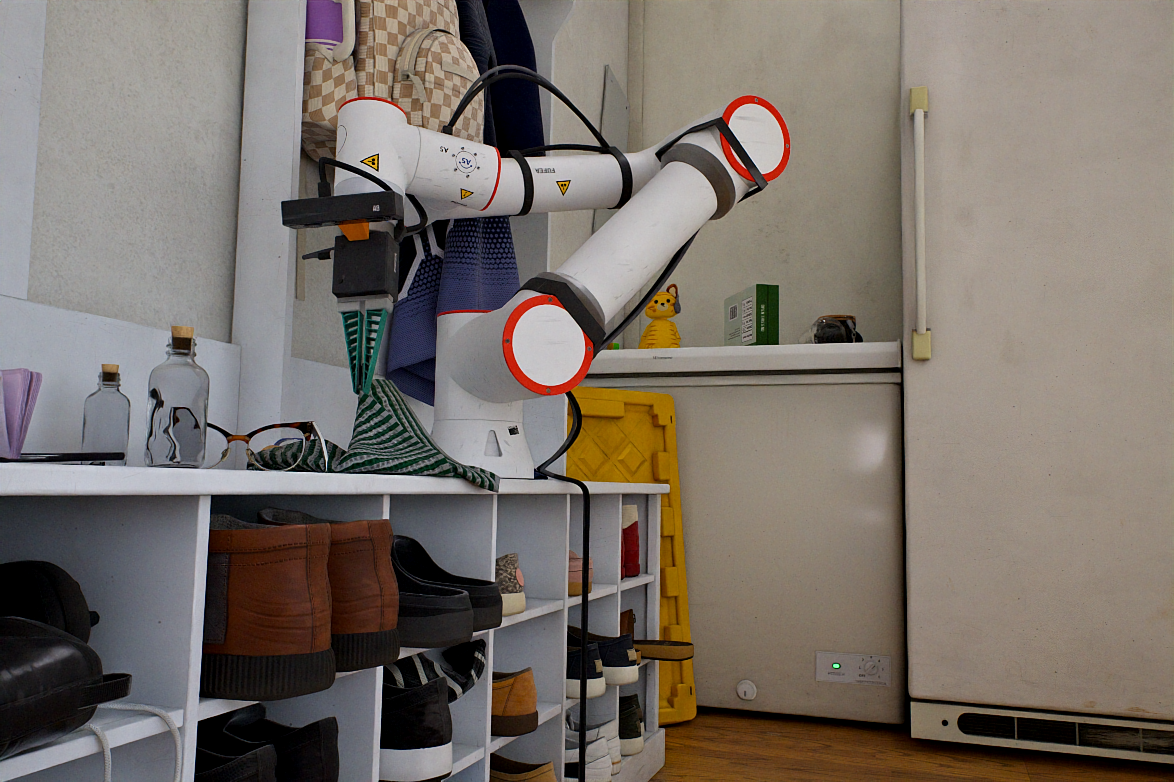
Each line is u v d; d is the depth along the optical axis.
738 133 1.323
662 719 2.117
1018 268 2.006
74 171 1.089
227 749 0.865
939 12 2.105
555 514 1.422
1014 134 2.033
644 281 1.272
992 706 1.976
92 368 1.072
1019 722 1.940
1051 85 2.020
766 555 2.248
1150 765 1.926
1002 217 2.025
